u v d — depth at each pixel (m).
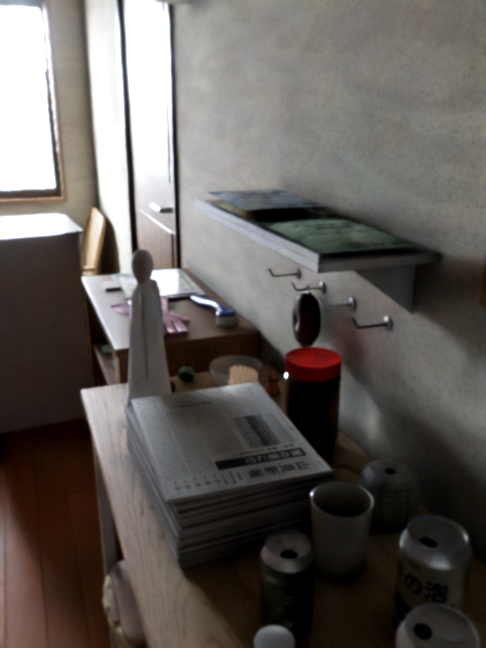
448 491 0.780
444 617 0.496
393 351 0.863
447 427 0.767
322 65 0.960
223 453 0.787
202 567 0.721
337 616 0.650
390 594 0.679
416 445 0.836
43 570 1.861
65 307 2.426
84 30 3.432
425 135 0.743
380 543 0.760
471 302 0.700
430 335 0.779
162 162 2.072
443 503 0.793
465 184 0.687
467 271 0.700
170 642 0.619
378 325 0.858
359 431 0.982
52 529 2.043
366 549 0.749
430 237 0.756
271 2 1.108
